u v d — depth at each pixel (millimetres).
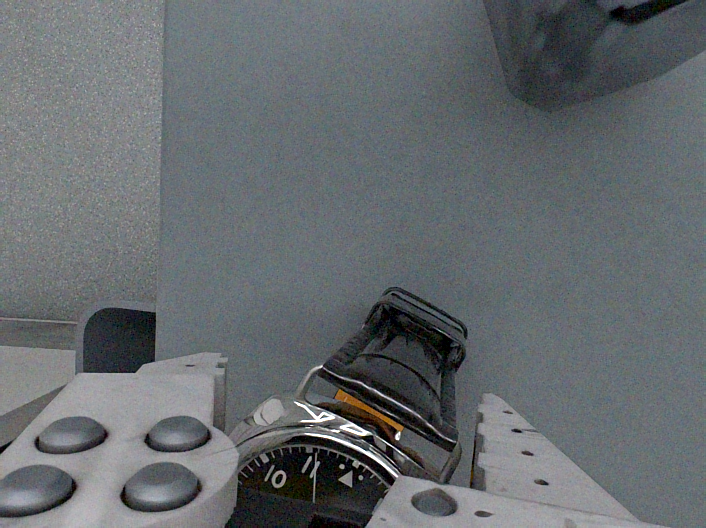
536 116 141
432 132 146
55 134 1167
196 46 155
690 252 138
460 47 142
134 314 844
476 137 144
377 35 145
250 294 161
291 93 151
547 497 70
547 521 52
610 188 139
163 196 162
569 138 140
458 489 57
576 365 146
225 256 161
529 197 143
